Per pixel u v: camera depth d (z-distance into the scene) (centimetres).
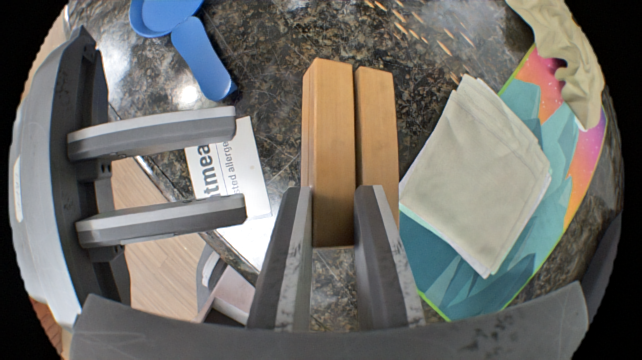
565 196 23.2
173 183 24.7
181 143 8.4
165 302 127.5
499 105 21.7
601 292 14.3
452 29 21.7
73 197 6.6
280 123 23.6
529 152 21.9
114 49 22.9
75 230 6.4
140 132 7.2
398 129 23.3
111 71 23.3
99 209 8.7
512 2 19.9
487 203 22.4
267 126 23.7
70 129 6.5
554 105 21.9
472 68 22.2
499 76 22.1
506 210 22.4
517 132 21.9
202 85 21.6
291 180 24.2
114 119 24.6
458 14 21.4
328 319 25.9
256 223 24.8
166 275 125.0
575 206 23.3
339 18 22.1
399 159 23.6
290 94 23.2
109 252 7.5
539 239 24.0
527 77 21.7
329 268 25.2
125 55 23.0
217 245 26.0
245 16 22.3
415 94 22.8
